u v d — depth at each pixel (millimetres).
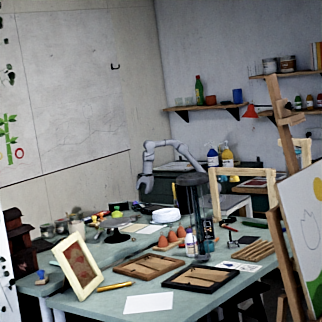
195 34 5504
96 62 5206
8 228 3108
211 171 3739
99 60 5231
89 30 5144
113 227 3449
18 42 4629
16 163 4629
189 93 5691
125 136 5475
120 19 5418
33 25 4728
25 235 3161
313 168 2430
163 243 3387
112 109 5351
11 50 4585
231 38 5270
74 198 5060
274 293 4685
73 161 5036
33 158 4742
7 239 3052
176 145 4136
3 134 4542
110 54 5325
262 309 3273
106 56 5290
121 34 5429
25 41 4675
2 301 2945
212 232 3445
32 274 3161
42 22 4789
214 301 2648
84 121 5117
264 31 5053
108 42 5305
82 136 5103
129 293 2850
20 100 4647
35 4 4747
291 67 4801
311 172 2411
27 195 4716
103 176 5295
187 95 5711
